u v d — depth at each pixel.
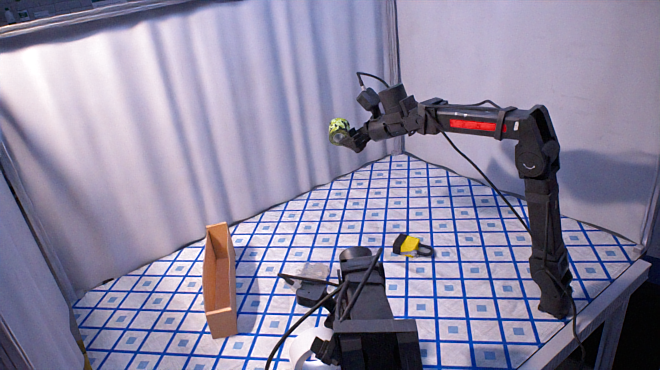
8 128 1.077
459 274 1.172
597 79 1.125
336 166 1.709
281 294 1.188
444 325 1.030
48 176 1.153
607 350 1.324
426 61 1.565
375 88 1.686
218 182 1.442
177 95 1.282
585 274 1.115
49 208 1.182
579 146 1.224
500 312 1.043
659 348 1.675
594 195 1.248
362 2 1.539
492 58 1.348
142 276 1.328
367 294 0.626
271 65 1.412
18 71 1.048
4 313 0.528
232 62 1.338
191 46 1.262
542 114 0.908
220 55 1.306
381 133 1.119
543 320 1.006
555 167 0.906
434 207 1.461
